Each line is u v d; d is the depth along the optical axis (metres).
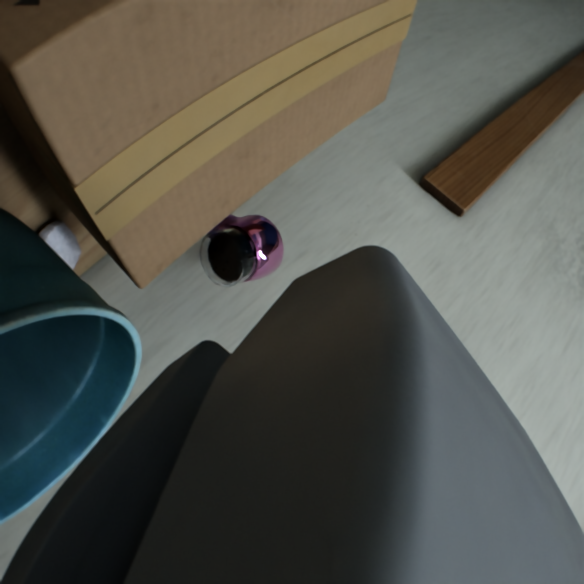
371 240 0.472
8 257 0.150
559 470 0.417
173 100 0.181
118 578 0.054
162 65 0.159
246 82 0.211
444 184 0.503
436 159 0.542
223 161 0.252
